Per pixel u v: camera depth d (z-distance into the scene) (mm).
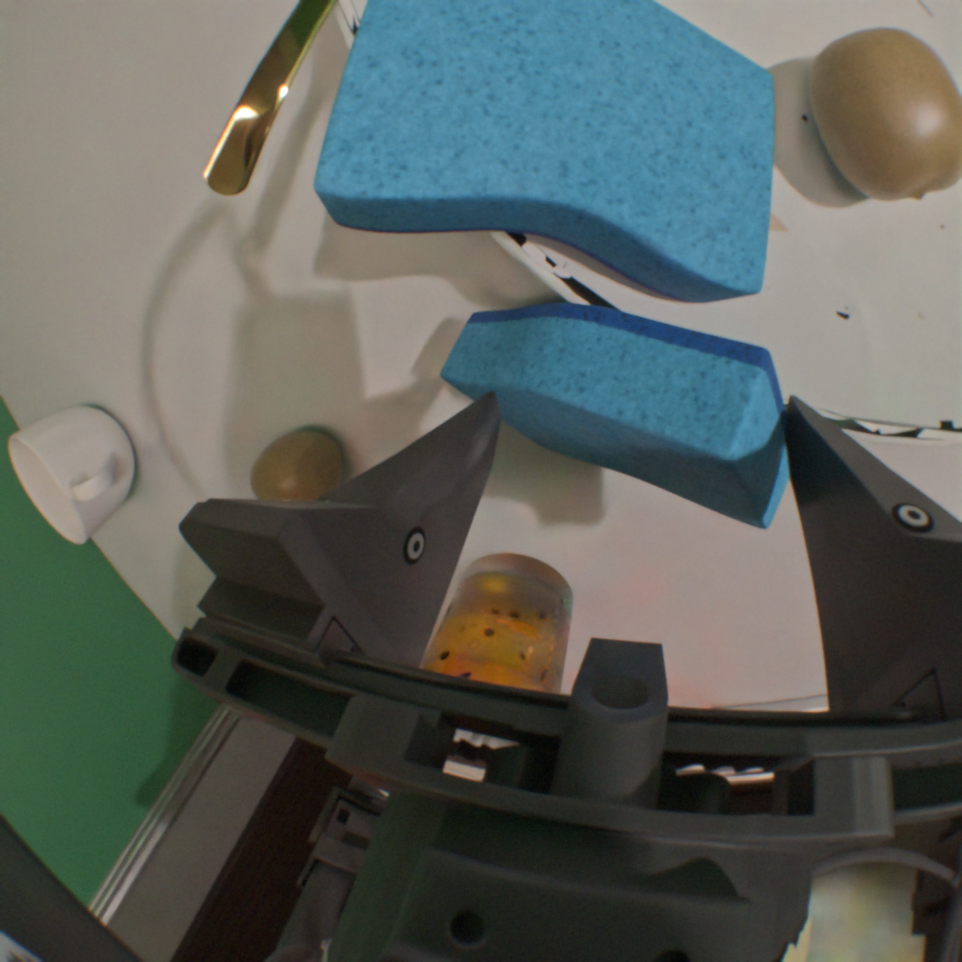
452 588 290
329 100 152
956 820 154
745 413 82
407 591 98
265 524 66
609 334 103
